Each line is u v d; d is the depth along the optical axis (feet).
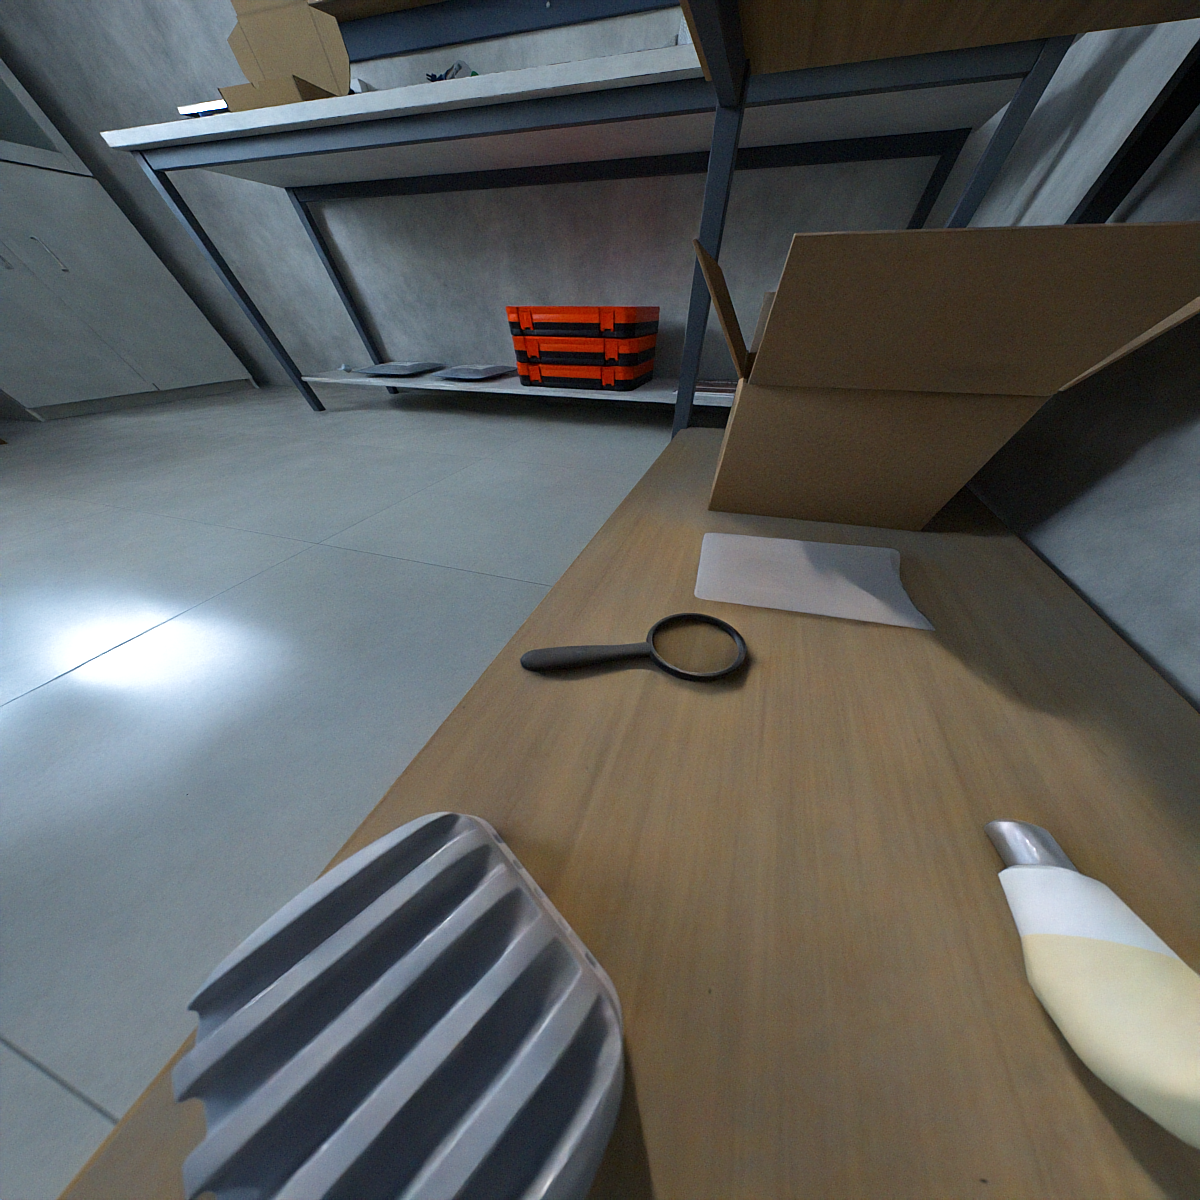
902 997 0.504
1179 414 1.152
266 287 5.388
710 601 1.177
